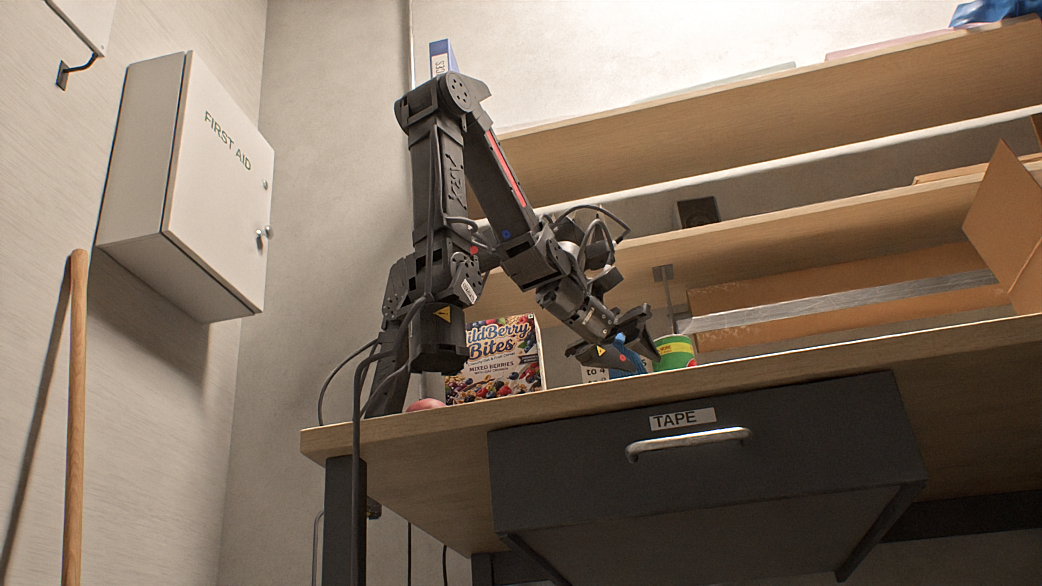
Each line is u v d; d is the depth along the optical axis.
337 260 2.048
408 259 0.923
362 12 2.454
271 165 2.001
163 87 1.696
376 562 1.667
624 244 1.535
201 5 2.143
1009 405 1.004
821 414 0.858
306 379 1.909
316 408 1.867
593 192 1.916
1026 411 1.029
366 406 1.423
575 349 1.244
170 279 1.659
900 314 1.454
